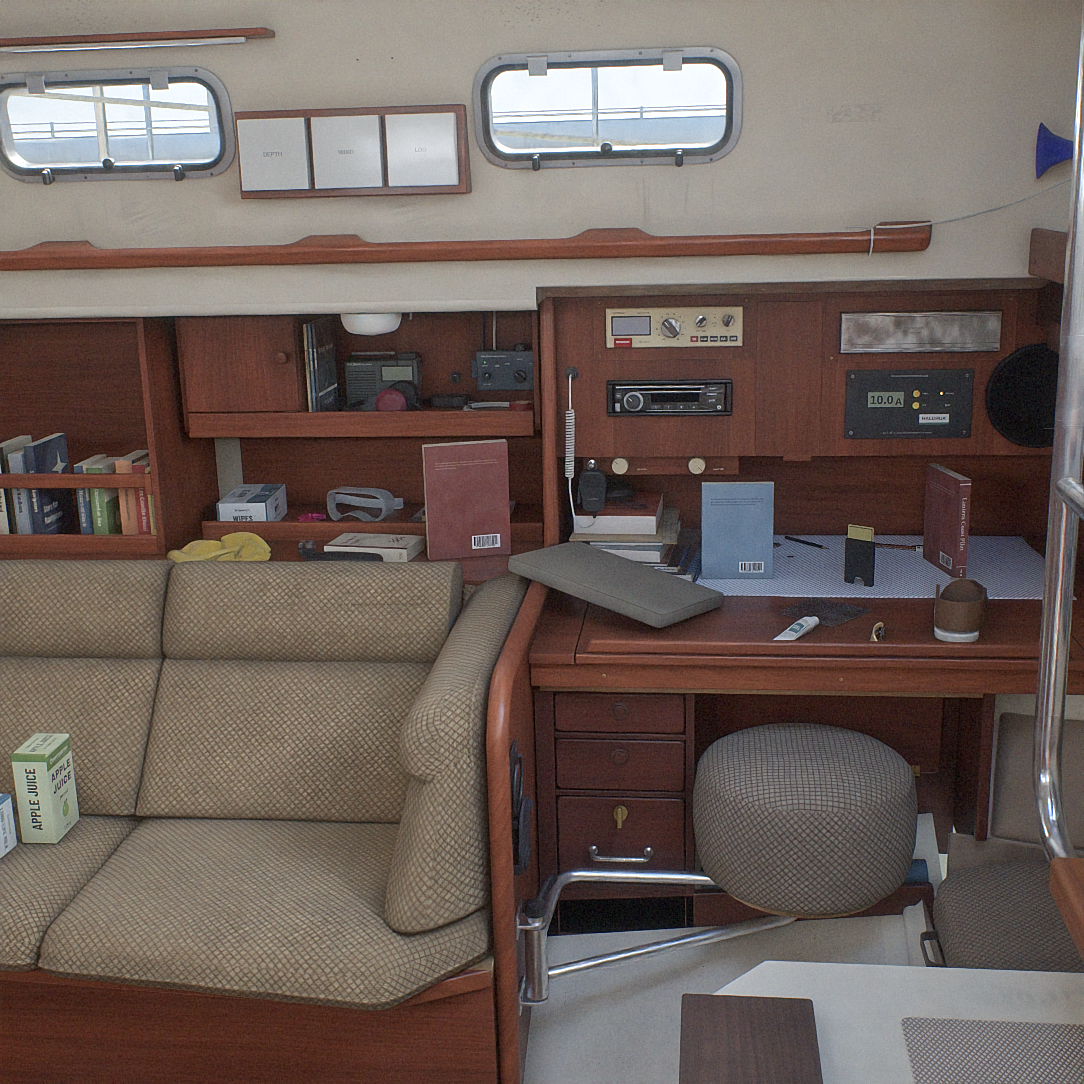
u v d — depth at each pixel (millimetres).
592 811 2489
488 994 2154
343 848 2356
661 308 2725
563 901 2542
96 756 2538
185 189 2548
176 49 2439
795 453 2780
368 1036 2199
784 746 2389
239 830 2427
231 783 2483
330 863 2308
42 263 2582
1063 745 2411
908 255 2457
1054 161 2280
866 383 2725
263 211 2550
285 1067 2232
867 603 2602
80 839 2423
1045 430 2700
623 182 2455
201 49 2434
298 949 2069
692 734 2430
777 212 2449
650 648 2356
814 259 2478
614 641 2362
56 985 2243
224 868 2296
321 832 2413
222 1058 2242
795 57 2333
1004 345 2676
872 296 2685
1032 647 2280
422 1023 2181
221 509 3074
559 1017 2430
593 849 2502
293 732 2516
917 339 2679
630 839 2495
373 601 2556
